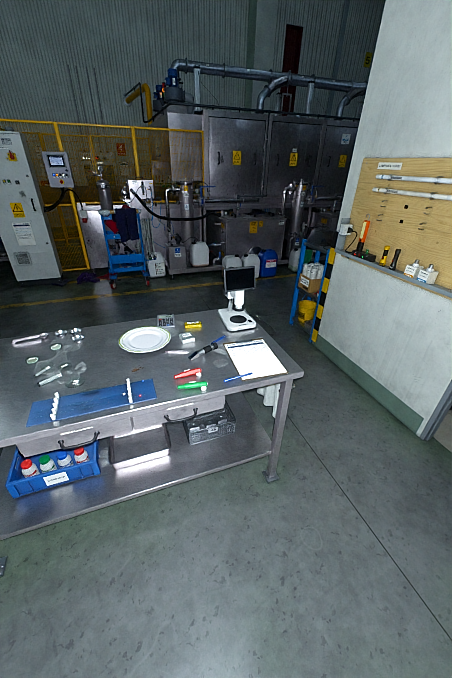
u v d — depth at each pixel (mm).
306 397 2421
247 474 1811
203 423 1852
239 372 1307
